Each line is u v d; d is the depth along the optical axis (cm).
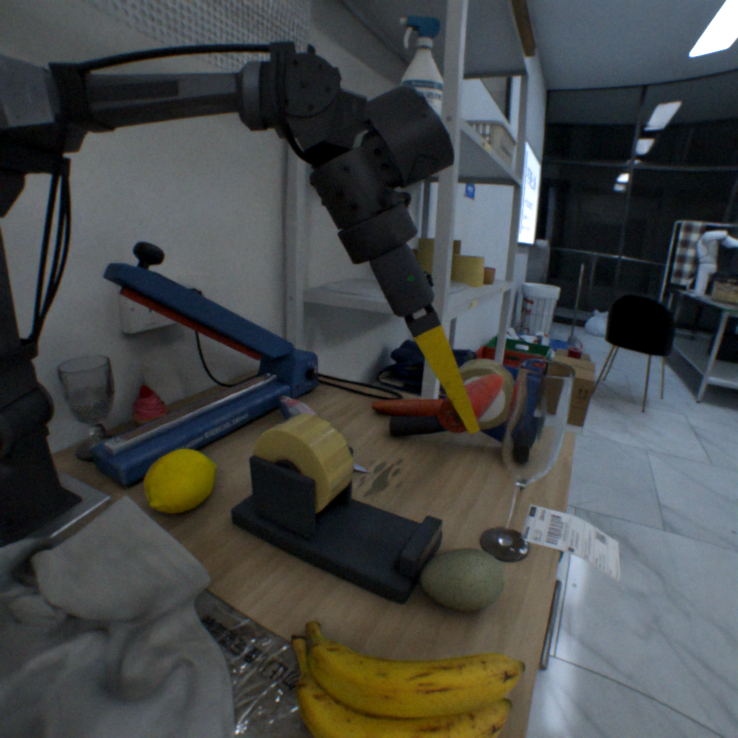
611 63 370.0
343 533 41.5
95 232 56.2
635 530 146.6
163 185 64.6
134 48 52.8
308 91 26.2
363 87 109.3
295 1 55.2
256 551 41.2
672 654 96.2
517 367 265.3
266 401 70.9
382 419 73.1
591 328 494.8
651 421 247.9
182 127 64.2
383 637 31.9
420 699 21.1
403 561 35.4
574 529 45.1
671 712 83.5
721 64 363.2
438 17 96.4
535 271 492.3
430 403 71.4
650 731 79.9
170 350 75.0
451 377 32.7
